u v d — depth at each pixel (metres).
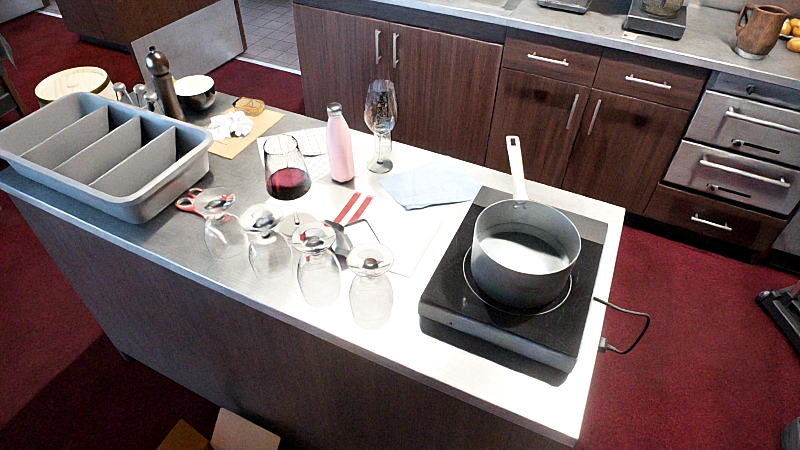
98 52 3.743
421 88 2.386
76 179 1.125
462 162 1.255
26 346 1.847
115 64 3.590
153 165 1.172
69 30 3.791
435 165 1.243
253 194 1.154
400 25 2.219
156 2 2.886
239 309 1.019
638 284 2.119
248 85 3.356
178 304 1.166
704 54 1.768
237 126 1.321
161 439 1.605
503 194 1.077
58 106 1.276
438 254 1.023
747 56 1.745
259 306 0.941
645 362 1.840
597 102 2.042
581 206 1.139
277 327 0.991
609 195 2.299
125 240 1.040
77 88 2.352
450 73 2.264
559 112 2.148
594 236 0.983
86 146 1.254
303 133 1.339
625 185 2.229
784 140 1.796
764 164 1.885
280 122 1.382
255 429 1.430
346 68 2.507
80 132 1.228
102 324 1.634
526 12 2.021
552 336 0.810
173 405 1.693
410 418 0.989
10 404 1.673
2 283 2.070
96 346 1.857
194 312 1.151
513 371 0.829
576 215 1.031
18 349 1.836
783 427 1.647
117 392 1.722
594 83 1.997
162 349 1.485
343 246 1.016
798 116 1.722
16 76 3.463
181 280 1.061
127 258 1.127
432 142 2.569
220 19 3.382
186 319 1.208
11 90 2.369
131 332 1.525
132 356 1.728
